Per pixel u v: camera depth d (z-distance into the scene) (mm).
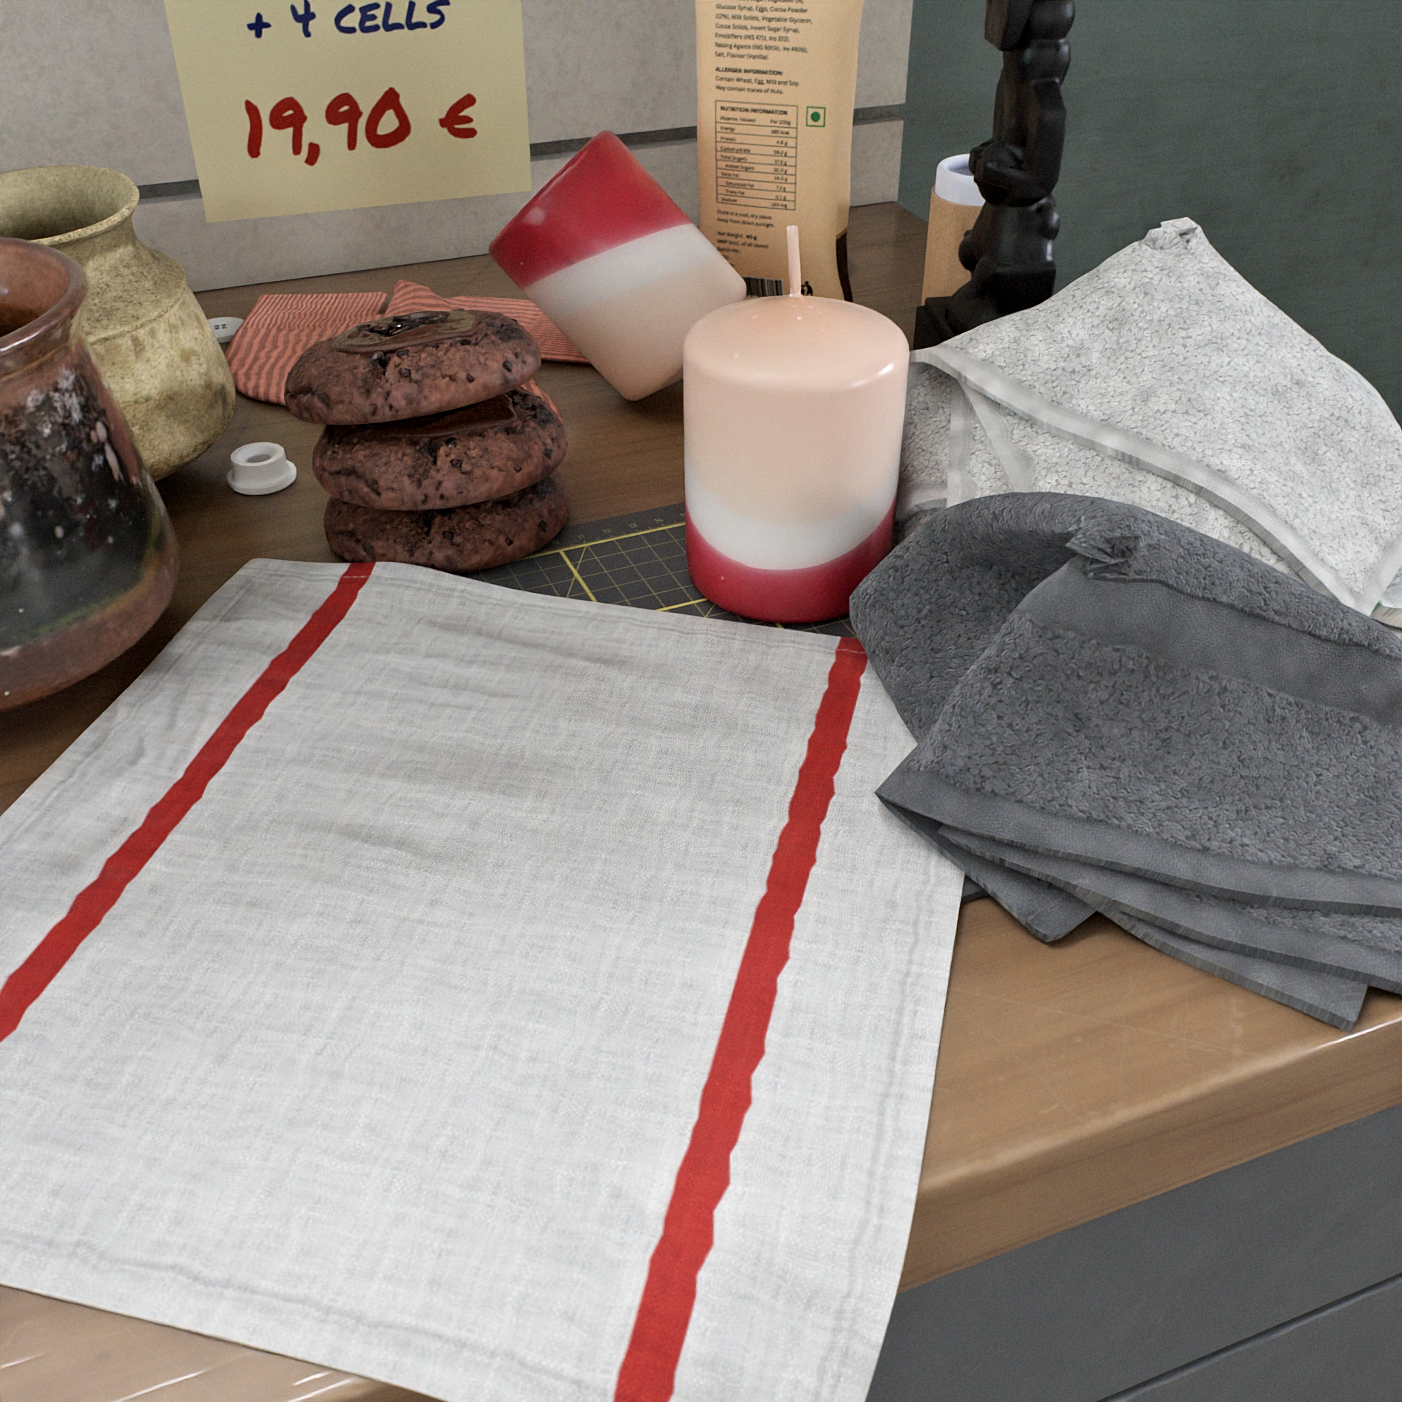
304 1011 326
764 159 595
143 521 427
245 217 694
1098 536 346
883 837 372
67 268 410
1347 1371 524
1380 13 902
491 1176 292
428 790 388
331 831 375
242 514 522
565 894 355
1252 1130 331
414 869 363
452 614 459
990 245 545
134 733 414
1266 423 430
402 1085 308
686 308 553
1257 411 431
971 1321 384
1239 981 334
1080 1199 318
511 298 698
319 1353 262
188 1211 286
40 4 615
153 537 432
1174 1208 390
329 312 672
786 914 349
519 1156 296
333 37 663
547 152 739
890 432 429
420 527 476
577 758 399
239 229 697
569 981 332
